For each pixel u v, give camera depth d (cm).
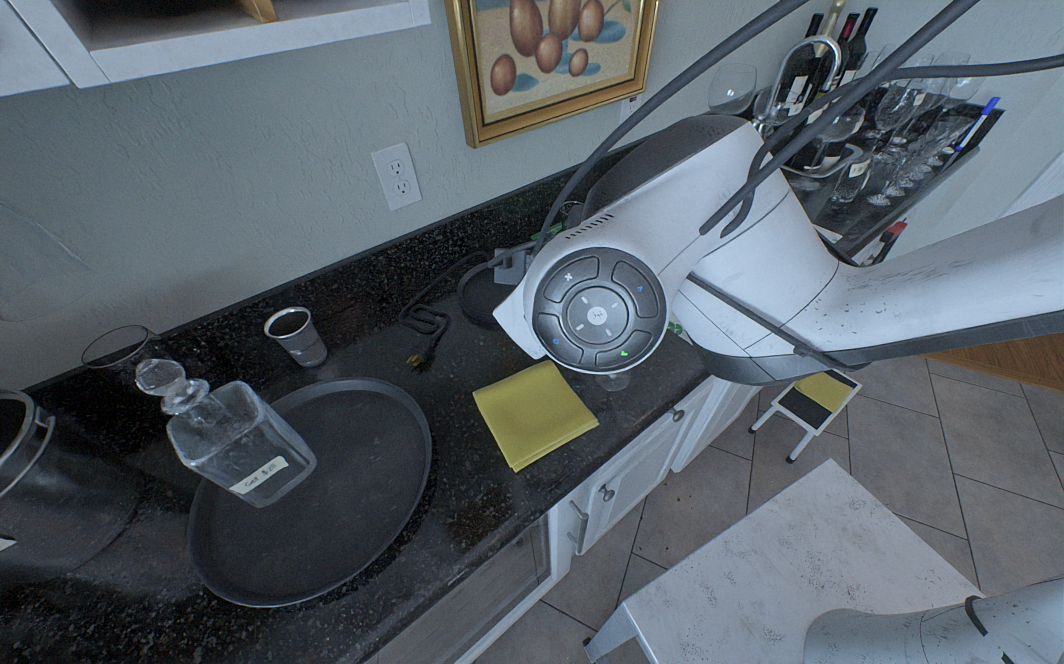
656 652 43.9
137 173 52.8
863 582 47.5
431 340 73.1
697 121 21.5
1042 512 133.2
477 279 84.3
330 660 43.2
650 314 19.3
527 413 62.4
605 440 59.5
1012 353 178.0
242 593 46.7
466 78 67.9
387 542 48.9
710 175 20.3
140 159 52.3
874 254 134.7
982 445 149.8
